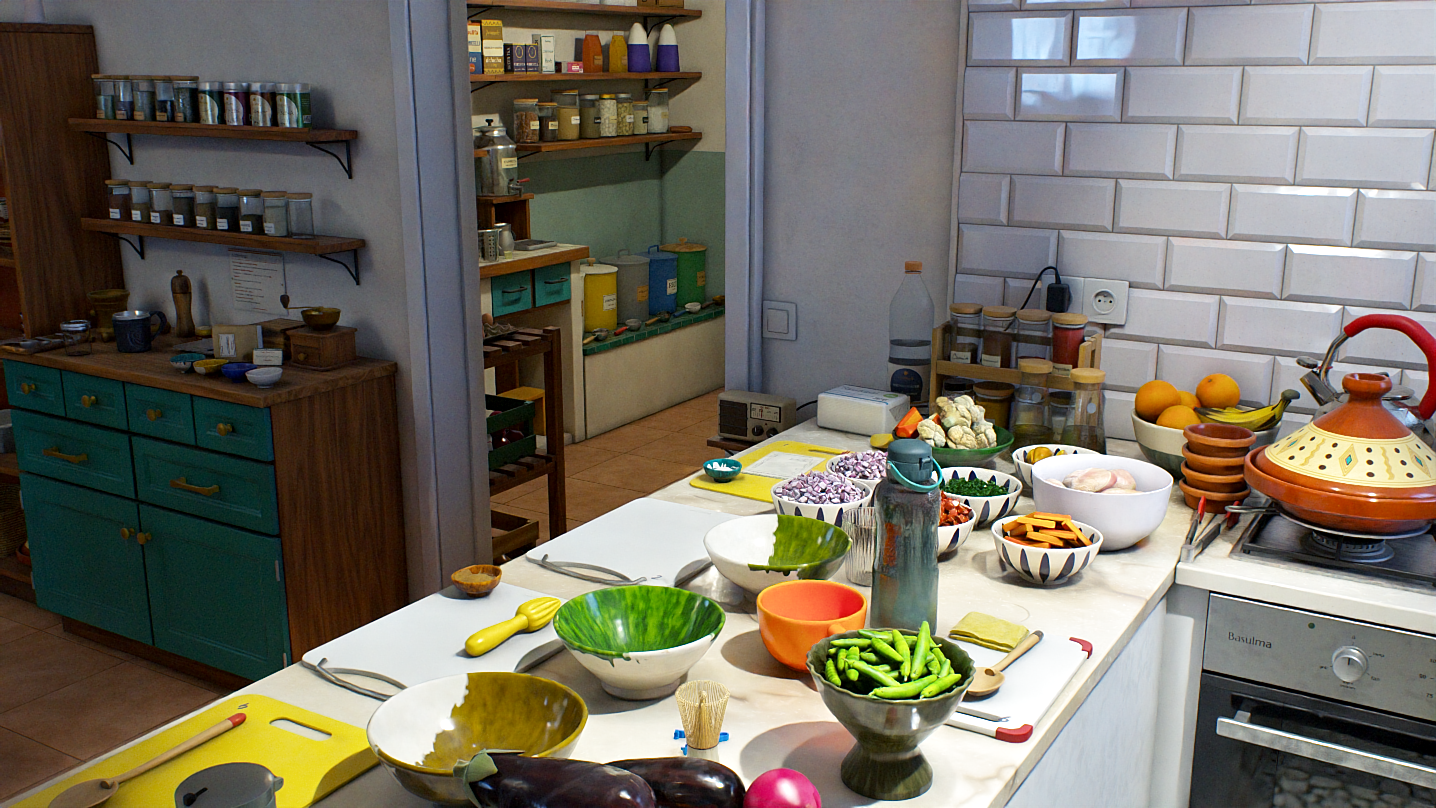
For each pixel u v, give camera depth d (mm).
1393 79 2194
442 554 3623
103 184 3995
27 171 3794
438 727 1360
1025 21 2484
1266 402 2411
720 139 6853
